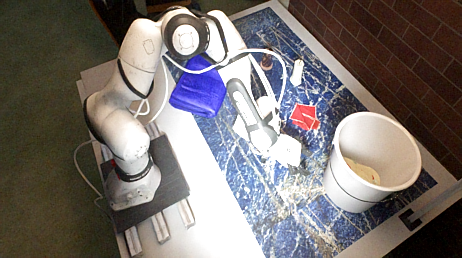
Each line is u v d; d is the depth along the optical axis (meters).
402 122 1.366
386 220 1.064
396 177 1.001
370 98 1.382
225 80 0.839
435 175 1.157
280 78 1.465
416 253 1.562
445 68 1.097
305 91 1.414
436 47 1.103
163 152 1.189
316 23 1.718
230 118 1.334
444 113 1.158
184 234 1.052
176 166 1.153
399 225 1.053
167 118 1.343
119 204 1.062
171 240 1.042
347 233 1.041
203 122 1.325
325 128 1.292
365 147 1.116
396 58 1.283
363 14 1.374
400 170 0.986
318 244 1.022
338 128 0.970
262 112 0.921
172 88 1.445
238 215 1.086
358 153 1.153
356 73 1.544
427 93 1.199
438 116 1.187
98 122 0.811
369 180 1.033
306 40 1.620
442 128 1.187
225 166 1.199
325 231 1.046
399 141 0.988
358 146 1.127
